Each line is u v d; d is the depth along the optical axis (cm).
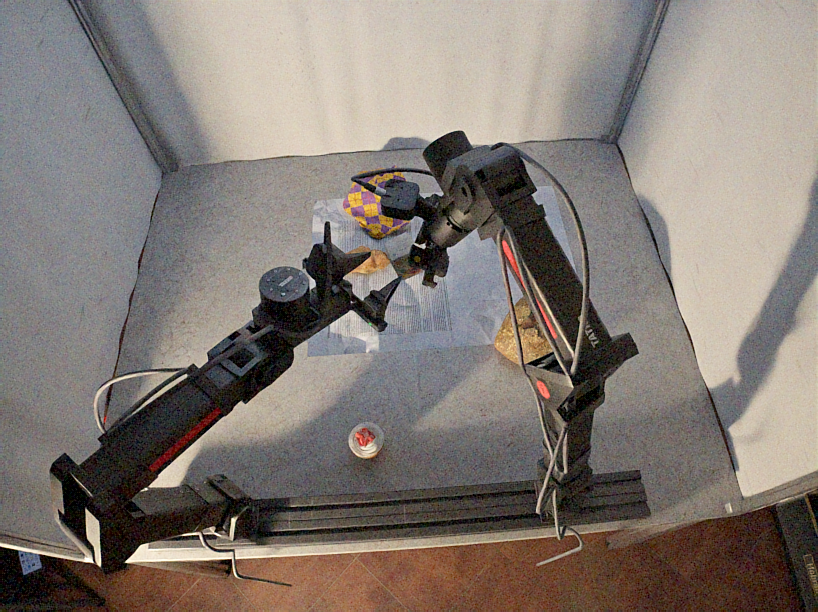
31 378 82.5
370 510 90.1
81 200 99.9
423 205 70.4
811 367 75.8
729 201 93.6
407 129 135.4
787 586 146.7
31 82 85.3
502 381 106.3
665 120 113.2
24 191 83.3
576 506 84.5
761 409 88.3
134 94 119.3
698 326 107.5
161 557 89.8
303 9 105.6
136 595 148.8
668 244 117.0
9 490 75.0
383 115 130.5
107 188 109.9
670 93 110.2
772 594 145.8
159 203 132.5
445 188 63.8
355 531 88.5
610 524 91.9
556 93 128.3
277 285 64.2
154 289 119.0
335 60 116.4
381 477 96.9
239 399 64.0
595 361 55.2
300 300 63.9
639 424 101.2
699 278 105.2
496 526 88.5
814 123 70.9
